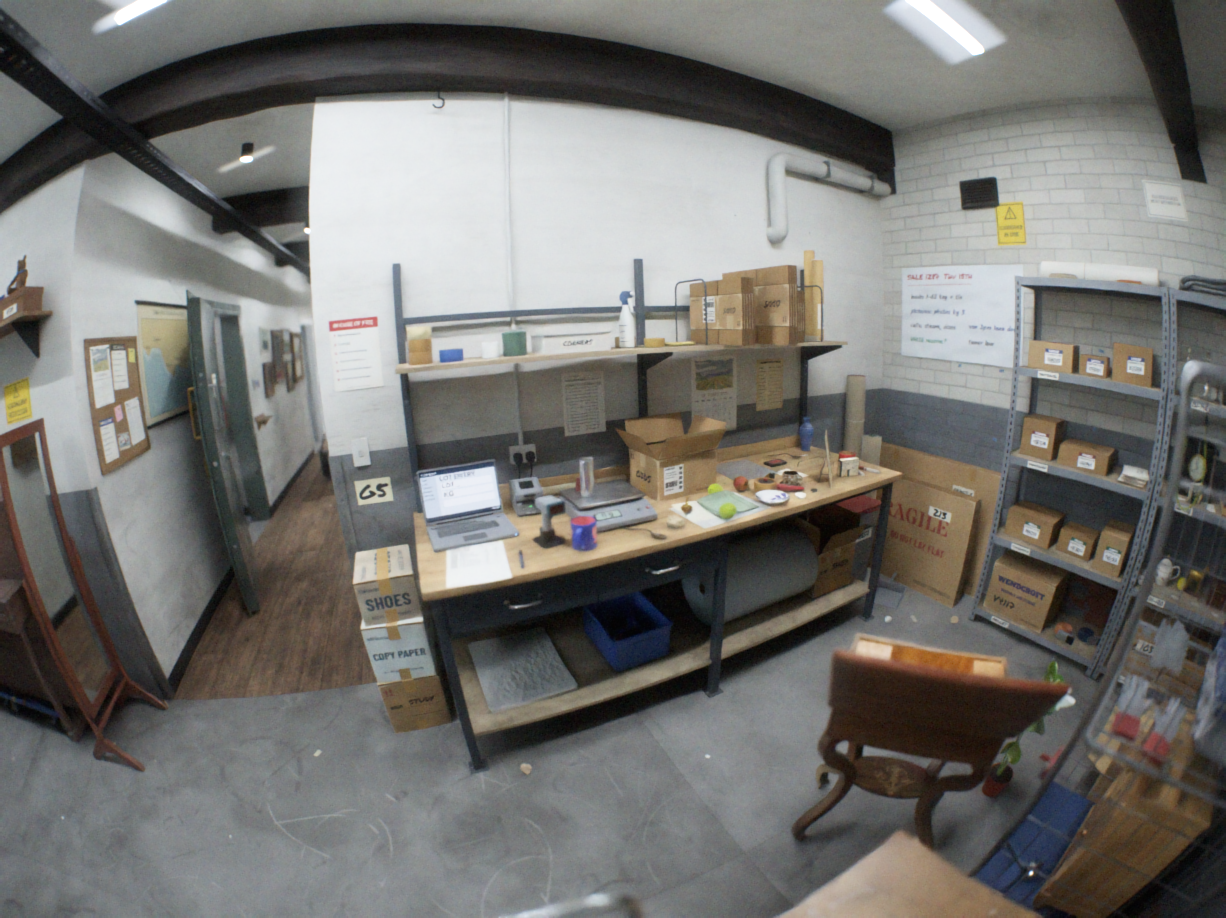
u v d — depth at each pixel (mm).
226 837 995
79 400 1324
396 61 1522
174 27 832
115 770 973
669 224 2327
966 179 2278
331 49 1395
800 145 2564
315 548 3636
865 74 1966
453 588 1437
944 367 2716
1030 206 1935
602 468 2404
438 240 1912
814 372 2903
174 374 2425
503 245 2028
